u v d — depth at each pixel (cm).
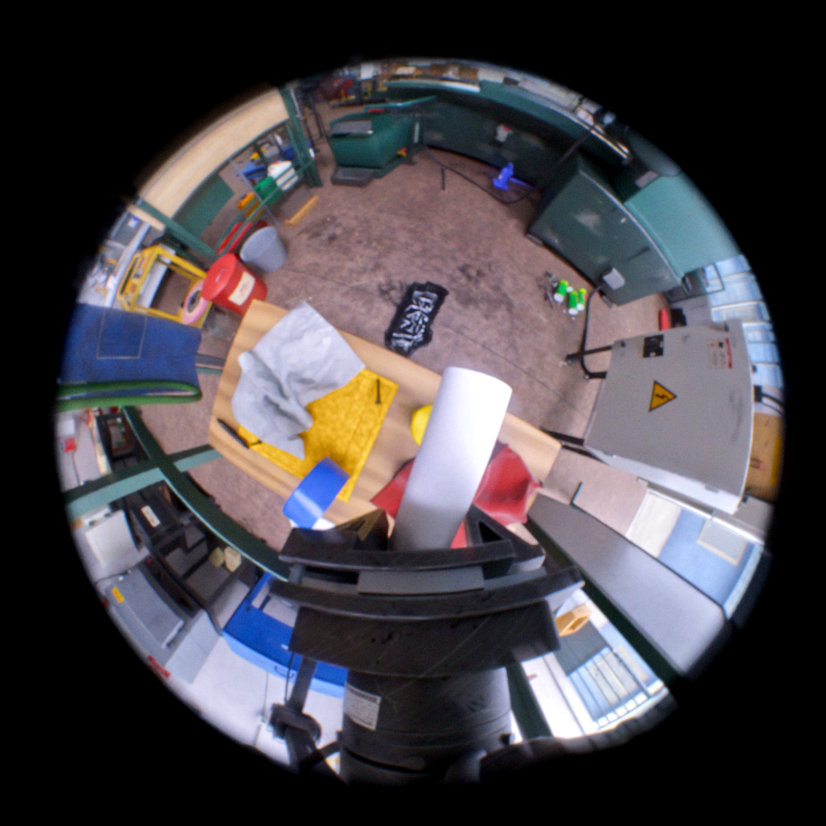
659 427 42.0
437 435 9.3
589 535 54.1
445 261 108.1
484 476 33.3
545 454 37.8
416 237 104.7
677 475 30.1
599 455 77.5
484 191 100.2
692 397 28.3
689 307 86.2
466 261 108.7
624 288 86.3
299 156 48.5
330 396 33.7
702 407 23.6
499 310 113.7
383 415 34.6
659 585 19.9
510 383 119.0
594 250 77.9
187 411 104.7
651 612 10.3
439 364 115.3
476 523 9.9
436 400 10.0
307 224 96.5
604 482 134.0
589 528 65.9
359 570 5.9
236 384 32.3
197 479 111.2
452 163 93.1
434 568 5.7
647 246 41.2
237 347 31.4
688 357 29.8
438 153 89.7
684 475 26.9
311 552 6.3
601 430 71.8
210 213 36.0
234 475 113.7
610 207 38.7
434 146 86.9
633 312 119.6
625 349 66.0
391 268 106.8
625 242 52.9
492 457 33.9
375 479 36.1
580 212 57.4
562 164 50.8
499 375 118.1
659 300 120.5
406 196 98.7
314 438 34.2
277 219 92.1
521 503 34.1
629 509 143.2
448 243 106.4
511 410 120.8
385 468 36.0
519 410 121.2
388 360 34.1
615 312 118.4
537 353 118.1
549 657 117.0
